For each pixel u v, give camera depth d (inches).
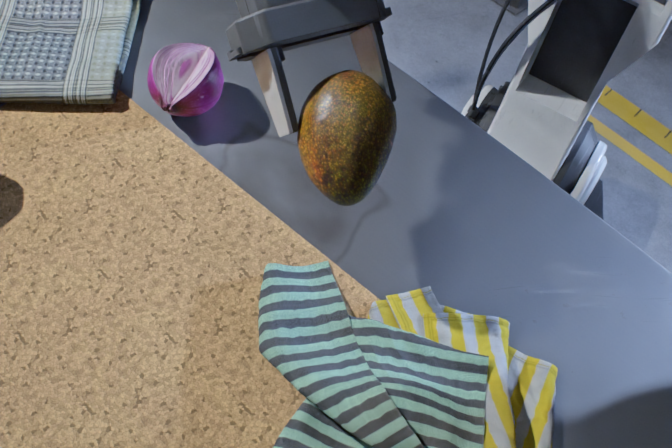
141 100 27.03
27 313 21.50
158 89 24.99
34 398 20.03
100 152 25.27
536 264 24.56
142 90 27.33
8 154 24.83
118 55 27.24
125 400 20.31
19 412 19.75
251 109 27.30
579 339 23.05
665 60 80.95
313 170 19.68
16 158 24.76
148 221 23.83
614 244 25.39
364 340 21.65
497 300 23.59
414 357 21.46
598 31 32.62
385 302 22.95
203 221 24.05
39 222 23.38
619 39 32.32
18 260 22.49
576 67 34.14
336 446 20.03
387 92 21.02
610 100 75.84
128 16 28.61
